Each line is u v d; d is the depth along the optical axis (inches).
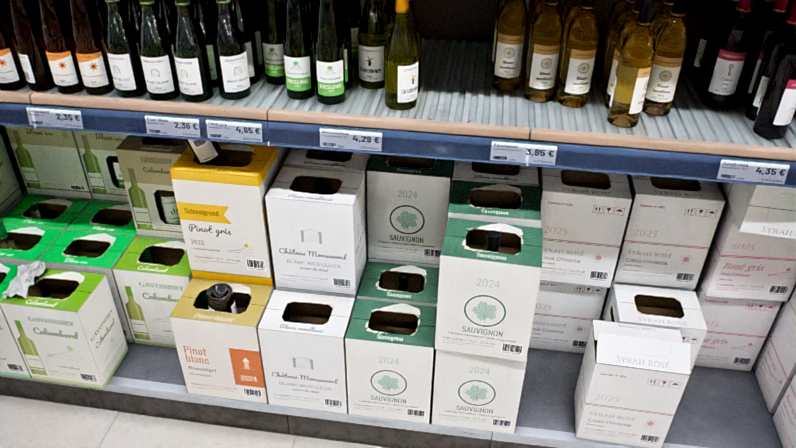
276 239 74.19
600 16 78.56
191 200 72.77
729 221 72.09
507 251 69.24
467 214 68.95
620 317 74.57
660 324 73.70
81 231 86.44
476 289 64.80
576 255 76.74
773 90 59.61
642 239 75.55
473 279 64.18
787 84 58.55
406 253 81.55
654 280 78.56
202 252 76.87
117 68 65.62
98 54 65.85
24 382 86.26
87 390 85.20
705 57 68.20
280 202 71.20
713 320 80.68
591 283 78.66
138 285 81.39
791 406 74.16
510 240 68.40
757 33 63.75
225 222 73.84
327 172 75.24
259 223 73.22
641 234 75.19
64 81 67.31
